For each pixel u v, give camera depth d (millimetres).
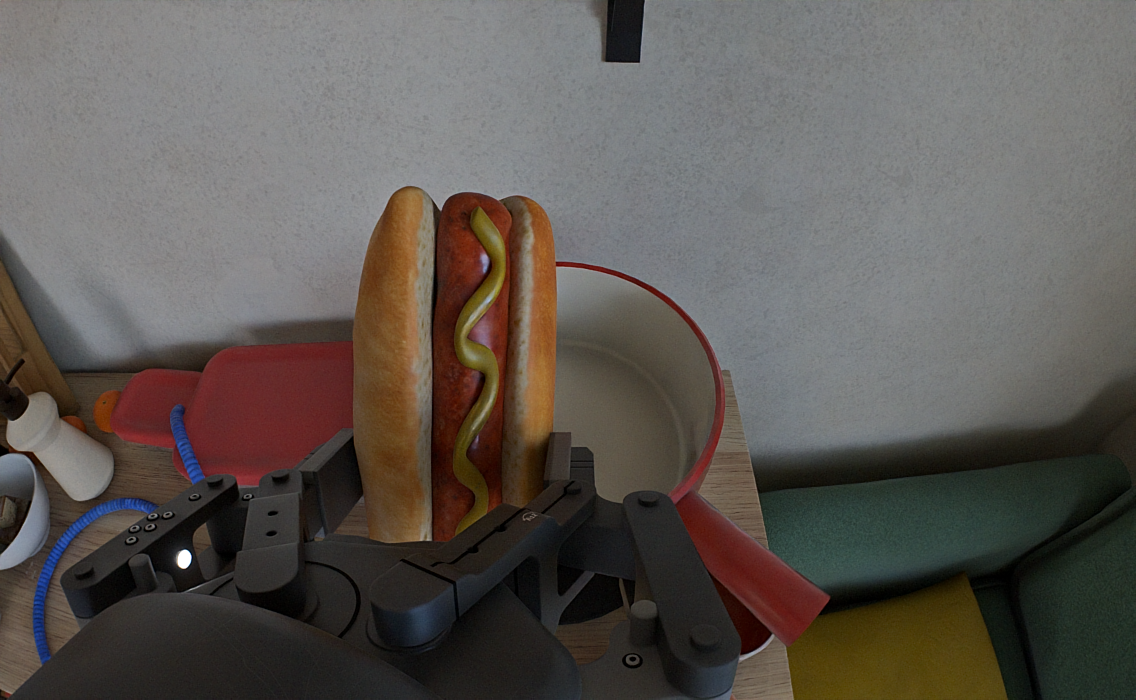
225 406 470
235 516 130
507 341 164
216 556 130
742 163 406
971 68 320
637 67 349
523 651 80
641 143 396
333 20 316
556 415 408
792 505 663
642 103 370
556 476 142
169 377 526
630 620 89
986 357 593
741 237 464
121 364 605
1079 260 457
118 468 511
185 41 313
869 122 368
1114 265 457
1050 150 362
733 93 360
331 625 84
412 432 151
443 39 333
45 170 377
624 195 433
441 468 160
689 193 430
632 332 421
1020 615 674
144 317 537
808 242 465
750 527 474
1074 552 585
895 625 629
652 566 101
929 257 471
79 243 448
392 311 148
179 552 110
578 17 322
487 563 95
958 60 318
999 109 342
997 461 834
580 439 395
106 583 87
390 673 52
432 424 163
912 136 373
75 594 81
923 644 595
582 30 329
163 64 324
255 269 489
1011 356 591
